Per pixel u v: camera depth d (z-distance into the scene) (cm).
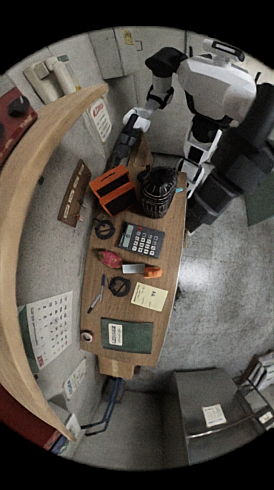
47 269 35.1
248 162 9.6
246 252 126.8
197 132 43.7
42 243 31.8
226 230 132.3
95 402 69.9
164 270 58.1
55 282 39.5
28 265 26.7
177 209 60.6
